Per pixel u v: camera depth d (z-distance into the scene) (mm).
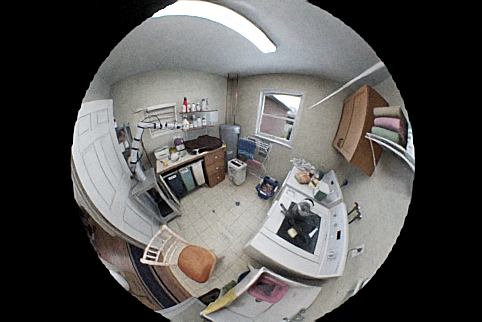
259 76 1246
